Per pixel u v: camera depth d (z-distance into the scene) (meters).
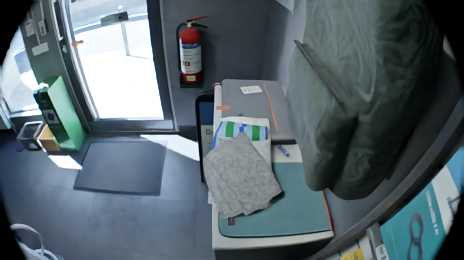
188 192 1.621
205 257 1.265
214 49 1.497
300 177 0.650
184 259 1.243
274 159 0.710
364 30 0.173
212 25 1.359
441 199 0.129
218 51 1.510
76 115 1.754
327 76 0.271
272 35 1.241
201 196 1.603
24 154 1.693
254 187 0.587
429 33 0.112
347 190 0.315
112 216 1.403
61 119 1.497
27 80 3.089
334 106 0.242
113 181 1.621
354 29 0.193
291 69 0.382
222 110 0.826
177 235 1.365
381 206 0.269
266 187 0.587
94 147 1.867
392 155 0.239
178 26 1.252
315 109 0.276
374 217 0.283
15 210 1.181
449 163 0.127
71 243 1.163
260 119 0.759
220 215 0.556
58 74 1.466
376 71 0.181
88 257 1.122
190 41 1.274
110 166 1.726
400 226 0.190
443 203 0.124
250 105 0.845
